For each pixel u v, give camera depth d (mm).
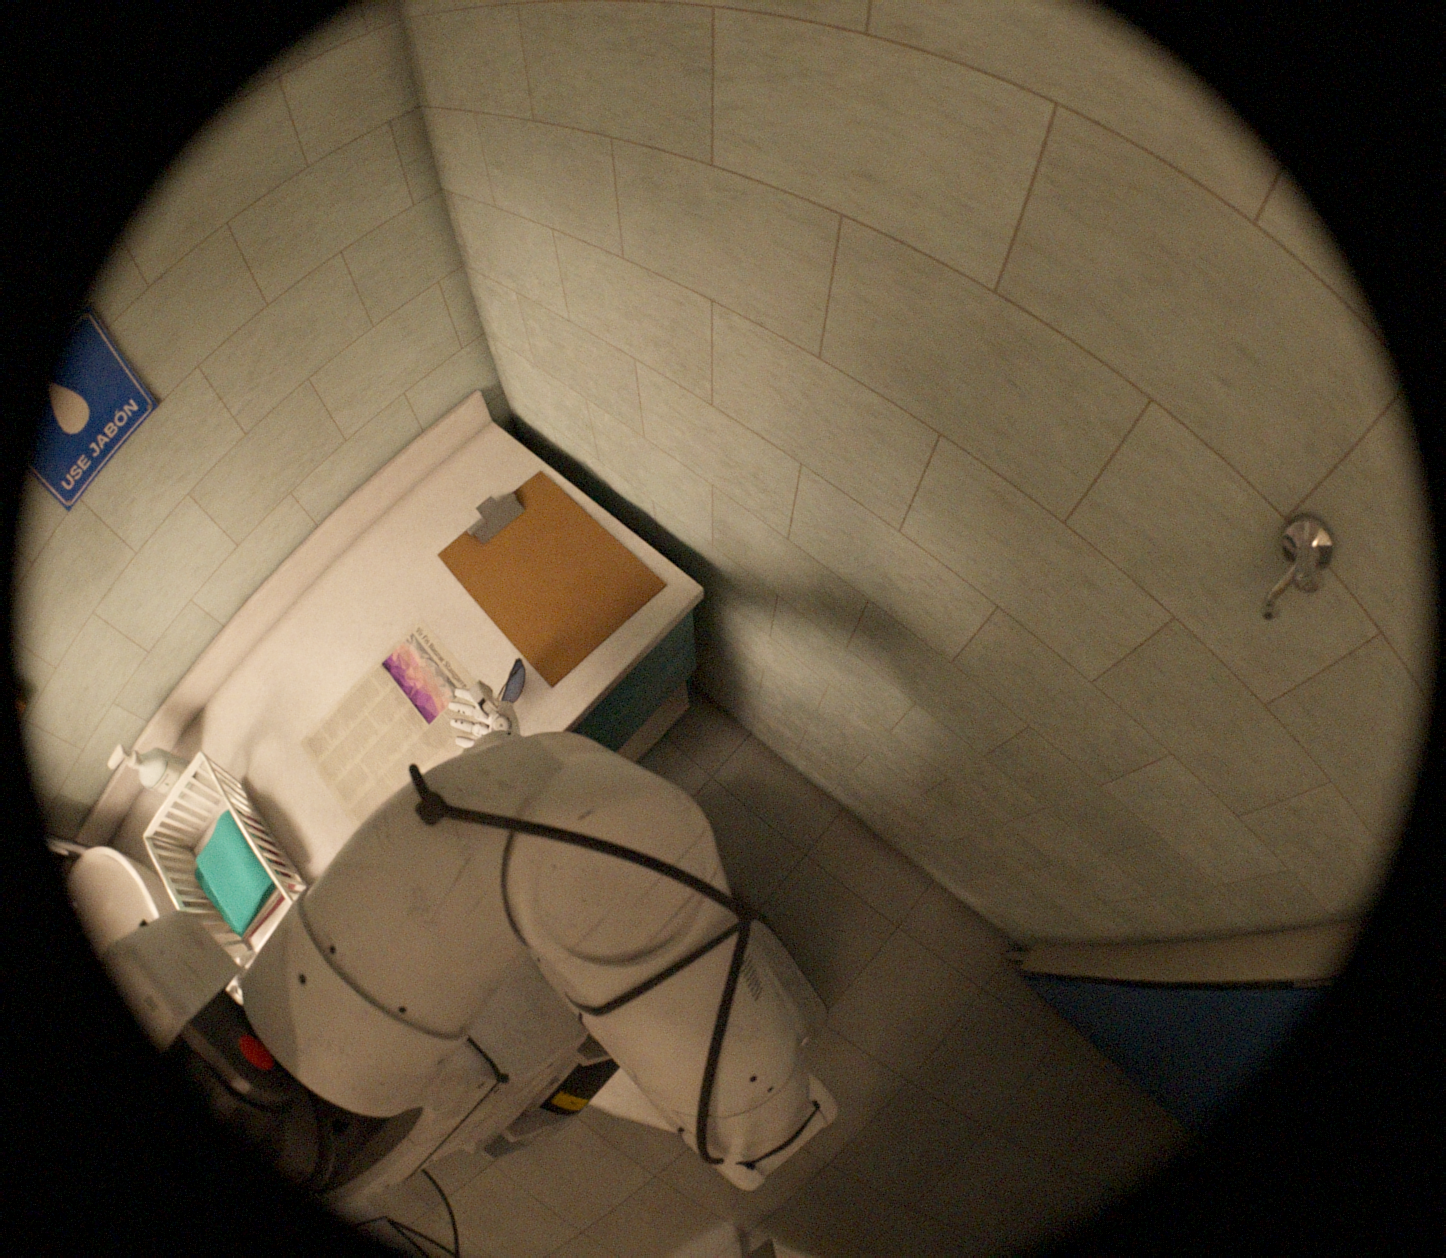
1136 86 182
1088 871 832
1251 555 332
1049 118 236
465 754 259
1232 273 223
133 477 556
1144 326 295
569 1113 511
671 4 306
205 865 683
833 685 1029
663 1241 997
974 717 779
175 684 791
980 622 636
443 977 205
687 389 708
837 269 439
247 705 867
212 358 579
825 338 506
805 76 311
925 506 574
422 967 201
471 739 749
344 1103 170
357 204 616
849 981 1341
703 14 303
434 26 430
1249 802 468
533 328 849
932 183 326
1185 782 535
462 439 1083
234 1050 148
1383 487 211
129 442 524
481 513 1005
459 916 211
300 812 798
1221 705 436
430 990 201
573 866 231
